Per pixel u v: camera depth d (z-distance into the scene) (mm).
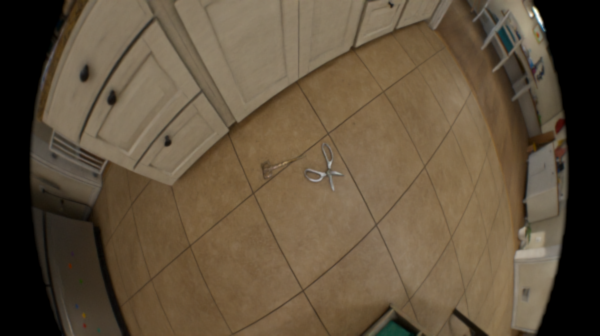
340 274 791
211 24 365
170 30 296
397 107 953
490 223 802
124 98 289
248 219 838
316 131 917
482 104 1013
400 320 653
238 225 832
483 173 881
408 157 896
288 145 903
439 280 759
